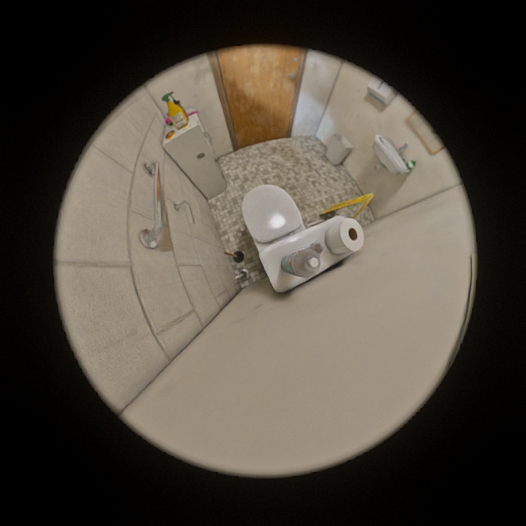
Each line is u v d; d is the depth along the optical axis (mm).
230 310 505
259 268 1196
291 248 383
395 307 85
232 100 504
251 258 1200
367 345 74
